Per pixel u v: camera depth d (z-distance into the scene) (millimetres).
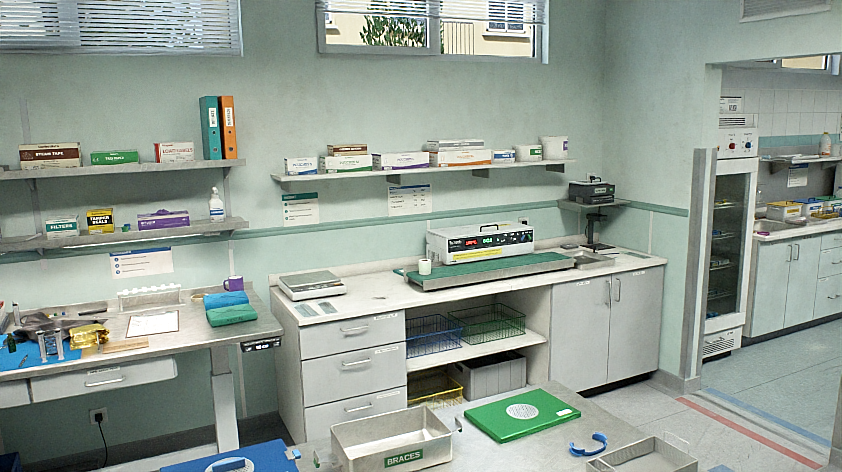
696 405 3743
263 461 1511
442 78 3706
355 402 3077
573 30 4077
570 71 4119
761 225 5047
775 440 3307
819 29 2885
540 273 3599
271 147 3318
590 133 4281
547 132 4115
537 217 4192
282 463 1501
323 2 3377
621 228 4258
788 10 2997
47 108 2821
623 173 4188
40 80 2789
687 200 3718
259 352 3473
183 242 3187
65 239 2713
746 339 4645
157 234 2885
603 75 4251
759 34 3173
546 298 3586
